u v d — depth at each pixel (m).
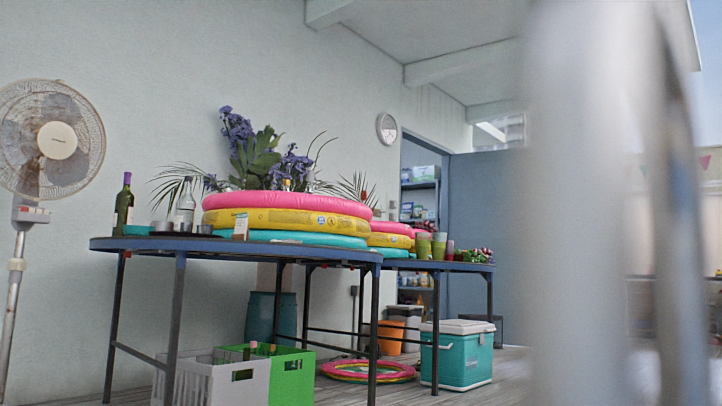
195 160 3.095
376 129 4.668
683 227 0.414
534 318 0.152
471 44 4.611
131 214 2.226
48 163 1.910
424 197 6.457
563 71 0.158
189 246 1.792
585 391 0.141
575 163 0.151
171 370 1.775
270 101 3.621
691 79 0.367
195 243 1.792
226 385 1.984
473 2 3.919
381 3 3.988
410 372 3.223
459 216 5.699
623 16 0.163
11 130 1.809
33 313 2.350
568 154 0.152
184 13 3.089
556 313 0.147
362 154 4.473
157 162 2.892
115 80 2.721
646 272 0.151
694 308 0.403
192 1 3.140
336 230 2.135
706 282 0.408
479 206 5.596
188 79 3.086
